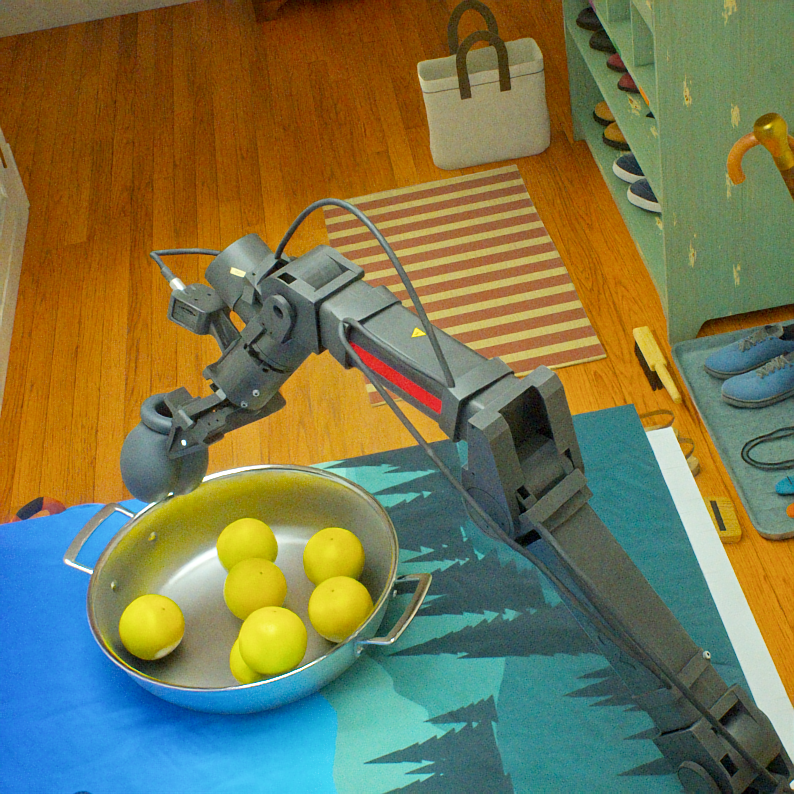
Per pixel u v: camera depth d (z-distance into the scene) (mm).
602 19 3242
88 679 1528
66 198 4047
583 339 3224
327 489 1613
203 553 1640
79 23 4971
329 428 3117
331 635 1484
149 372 3363
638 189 3390
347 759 1403
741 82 2825
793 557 2653
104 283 3683
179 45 4722
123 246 3809
